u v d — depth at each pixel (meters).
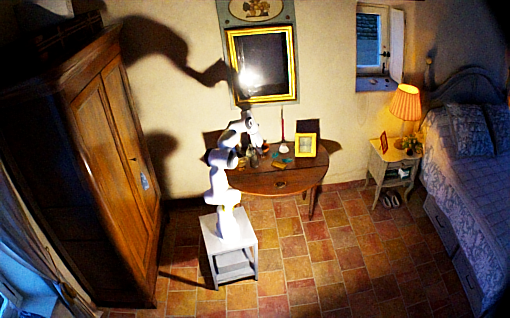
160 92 2.710
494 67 2.066
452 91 2.287
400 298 1.970
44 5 1.464
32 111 1.398
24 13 1.458
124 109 2.302
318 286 2.328
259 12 2.212
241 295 2.424
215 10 2.258
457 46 2.076
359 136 2.830
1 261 1.704
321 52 2.385
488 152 1.962
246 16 2.242
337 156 2.987
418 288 1.973
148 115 2.850
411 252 2.302
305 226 2.914
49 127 1.460
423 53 2.218
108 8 2.268
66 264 2.184
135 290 2.275
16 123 1.441
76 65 1.492
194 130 2.918
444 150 2.225
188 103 2.760
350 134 2.826
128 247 2.043
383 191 3.049
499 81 2.143
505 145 1.910
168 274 2.734
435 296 1.833
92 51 1.643
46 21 1.518
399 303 1.936
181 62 2.538
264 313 2.235
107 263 2.093
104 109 1.913
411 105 2.228
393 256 2.339
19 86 1.258
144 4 2.248
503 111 1.963
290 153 2.737
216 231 2.356
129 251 2.050
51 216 1.834
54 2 1.496
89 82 1.705
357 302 2.090
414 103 2.214
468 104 2.180
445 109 2.302
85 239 1.951
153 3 2.242
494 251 1.293
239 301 2.378
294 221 3.000
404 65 2.428
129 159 2.276
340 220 2.872
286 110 2.737
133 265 2.099
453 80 2.210
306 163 2.577
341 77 2.497
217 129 2.898
